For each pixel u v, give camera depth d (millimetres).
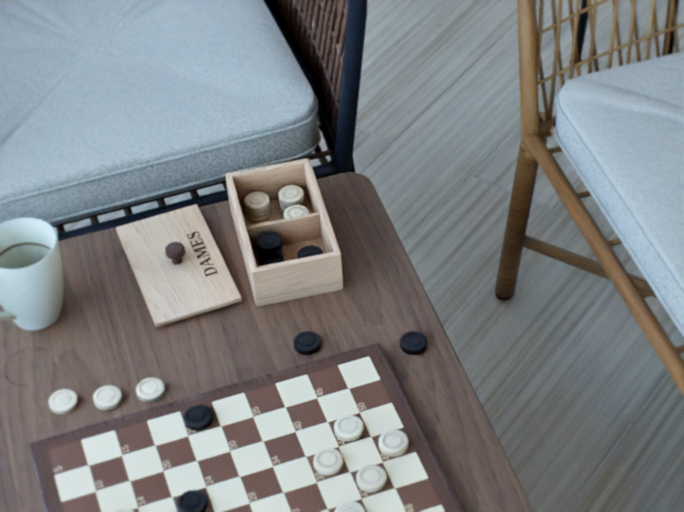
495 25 2767
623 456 2048
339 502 1481
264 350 1650
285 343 1655
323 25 1993
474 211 2412
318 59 2036
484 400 2131
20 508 1514
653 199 1756
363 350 1623
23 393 1623
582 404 2116
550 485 2019
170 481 1510
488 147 2523
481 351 2197
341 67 1902
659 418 2091
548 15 2781
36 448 1550
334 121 1974
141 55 2019
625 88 1903
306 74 2082
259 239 1721
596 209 2400
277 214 1797
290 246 1756
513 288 2254
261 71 1961
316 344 1641
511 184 2454
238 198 1801
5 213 1850
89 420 1591
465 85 2645
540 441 2073
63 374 1640
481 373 2167
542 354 2187
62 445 1550
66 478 1520
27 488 1531
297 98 1923
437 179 2472
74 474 1523
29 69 2007
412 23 2785
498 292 2261
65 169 1849
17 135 1900
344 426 1539
